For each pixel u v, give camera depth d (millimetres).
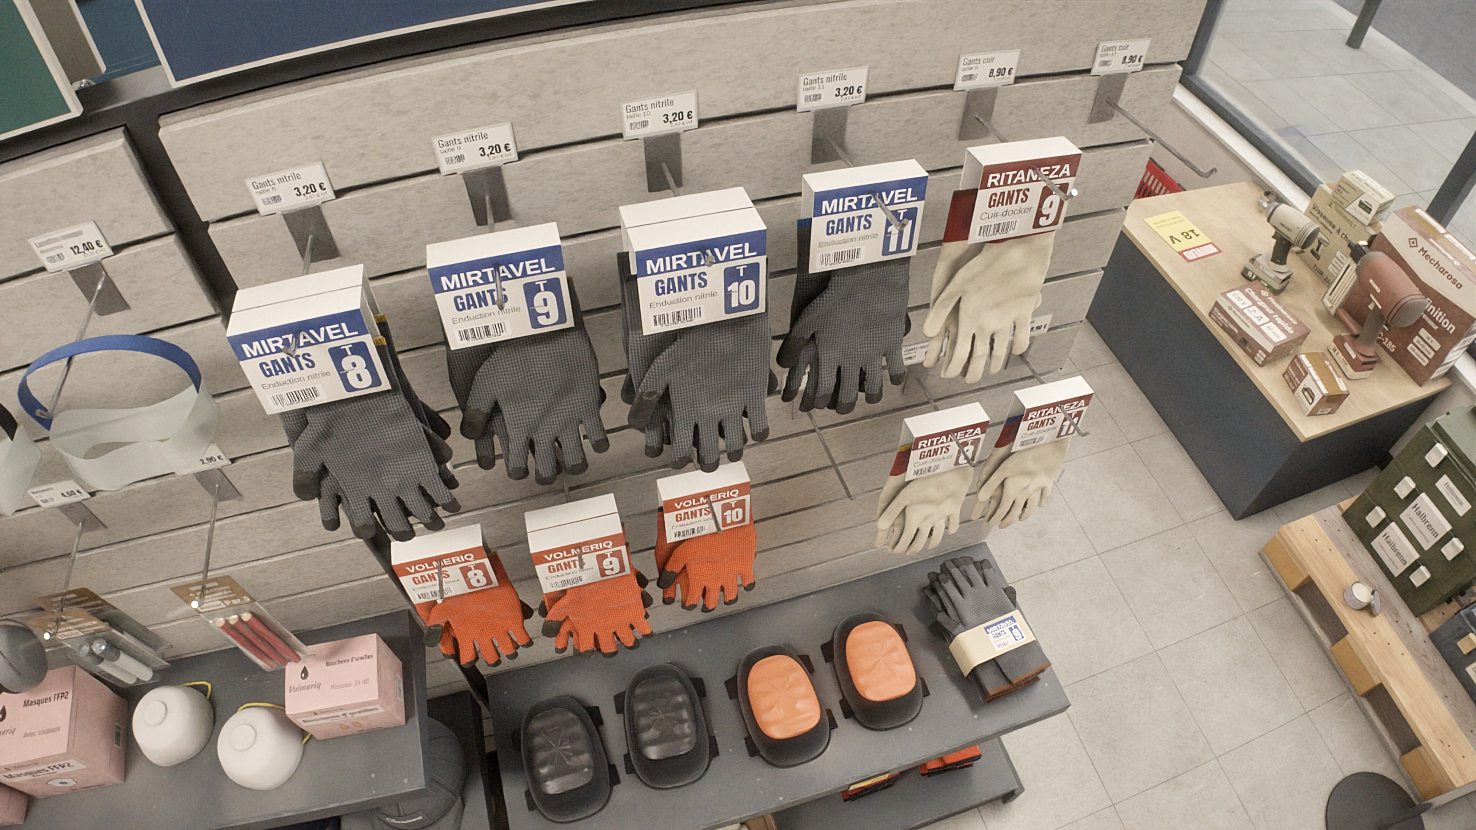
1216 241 2383
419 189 683
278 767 979
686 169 754
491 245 644
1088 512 2258
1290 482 2150
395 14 573
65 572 888
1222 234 2407
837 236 726
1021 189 747
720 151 750
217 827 944
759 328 745
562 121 679
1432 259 1884
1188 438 2369
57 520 821
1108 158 902
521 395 764
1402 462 1842
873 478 1278
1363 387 2010
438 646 1281
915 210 731
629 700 1335
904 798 1654
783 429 1108
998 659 1357
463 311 661
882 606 1502
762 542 1326
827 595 1516
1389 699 1849
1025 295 876
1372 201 2045
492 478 1004
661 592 1354
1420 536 1816
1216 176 2779
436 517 785
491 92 639
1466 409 1785
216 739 1022
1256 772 1776
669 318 687
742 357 768
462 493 1008
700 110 711
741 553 1115
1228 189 2563
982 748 1720
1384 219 3196
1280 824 1691
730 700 1387
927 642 1456
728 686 1396
